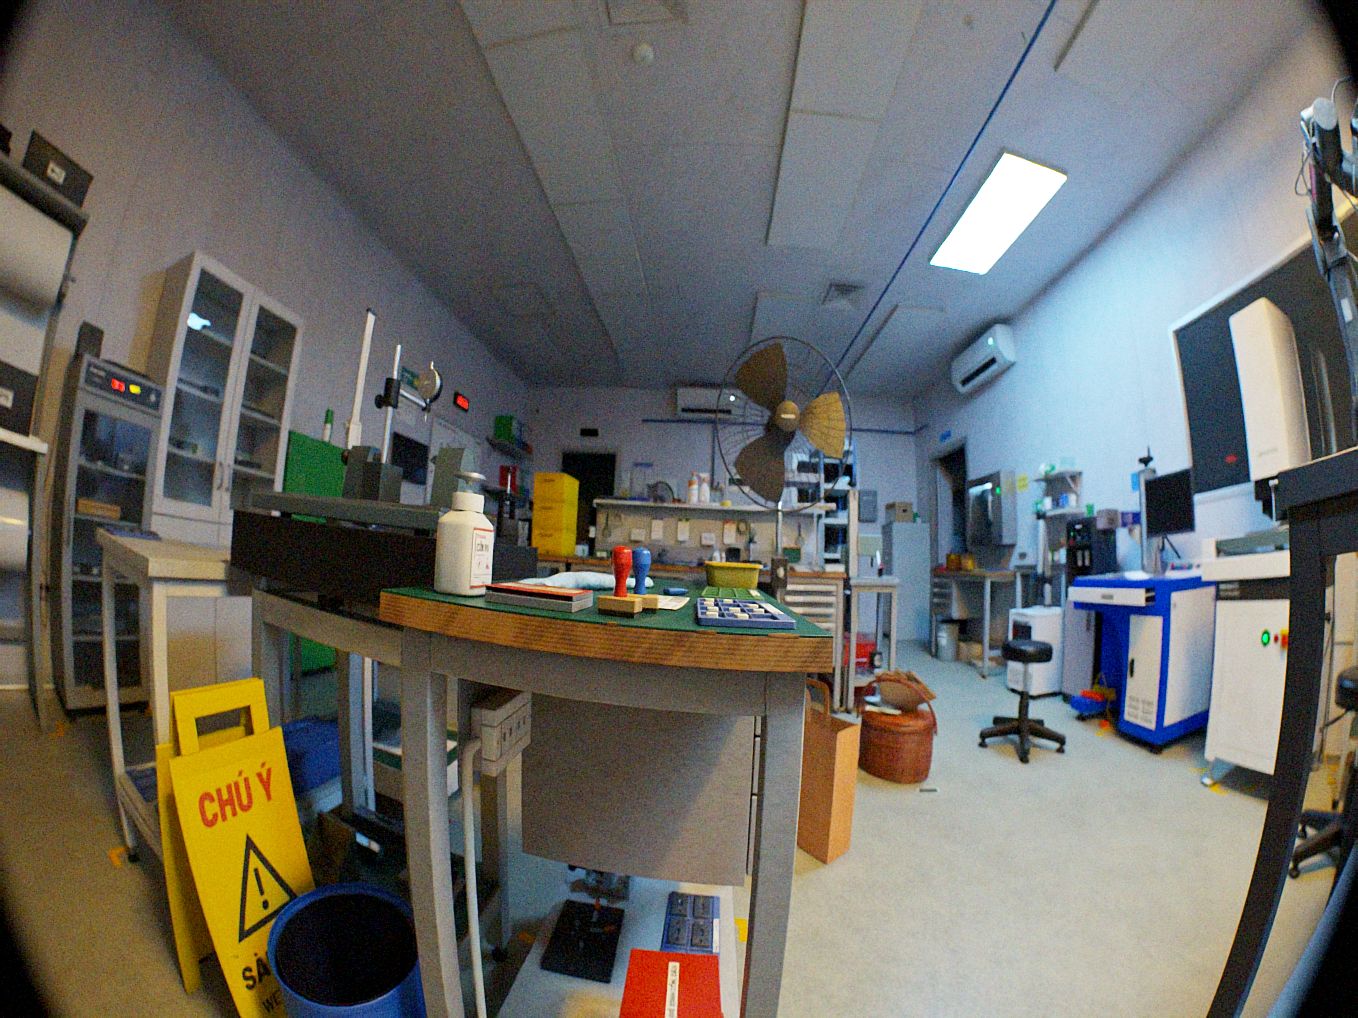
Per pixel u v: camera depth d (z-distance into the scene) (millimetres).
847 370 5506
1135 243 1966
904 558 5547
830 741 1340
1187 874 565
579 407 6645
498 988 738
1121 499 2273
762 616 455
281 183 2112
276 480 2006
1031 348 3398
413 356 3913
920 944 856
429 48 1781
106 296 960
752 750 627
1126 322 2159
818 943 934
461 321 4740
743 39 1835
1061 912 762
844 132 2235
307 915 452
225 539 1632
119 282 1033
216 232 1659
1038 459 3330
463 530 459
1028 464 3485
